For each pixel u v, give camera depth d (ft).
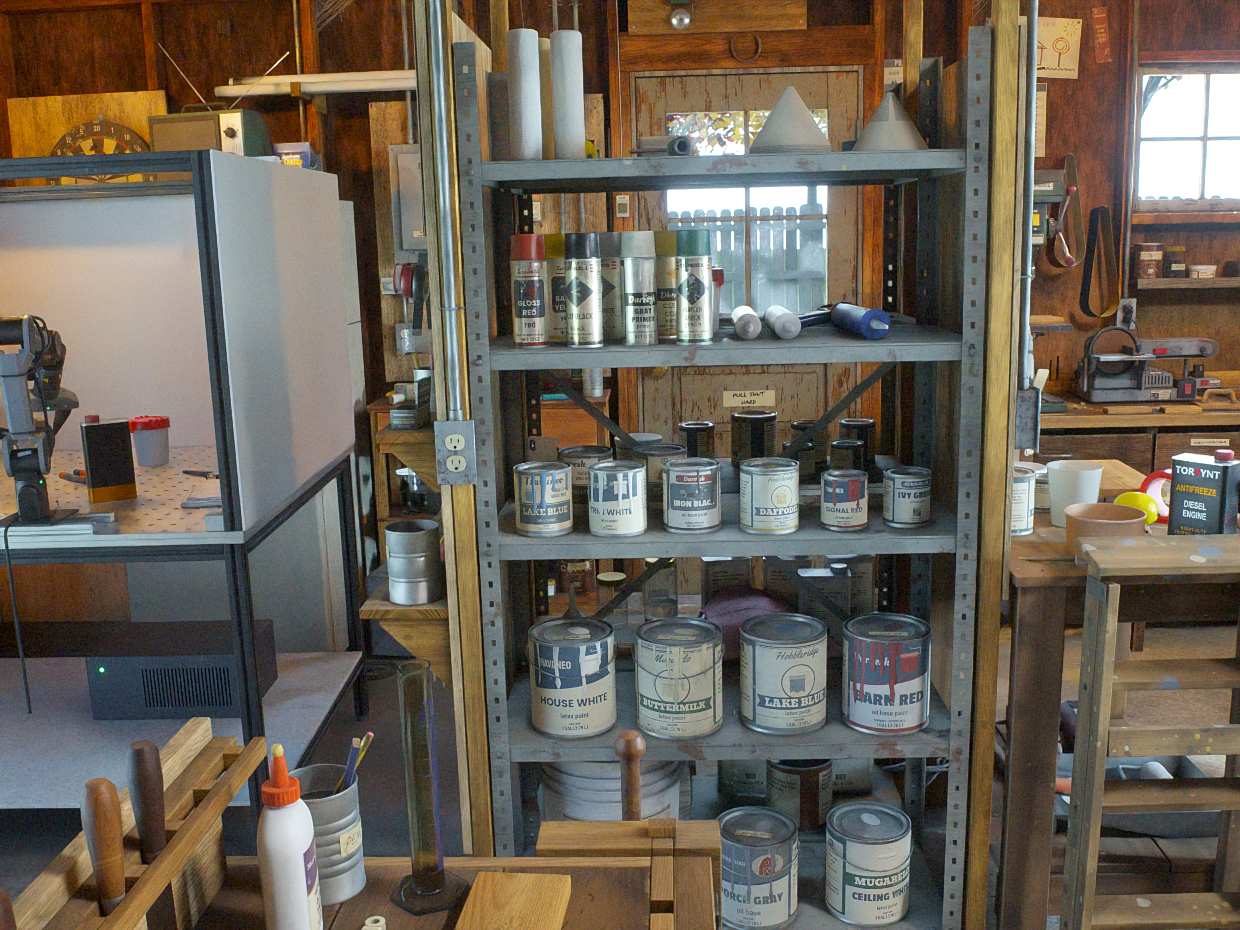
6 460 8.051
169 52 14.478
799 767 9.224
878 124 6.762
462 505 6.928
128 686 10.084
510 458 8.181
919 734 7.254
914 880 8.099
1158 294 14.575
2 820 9.920
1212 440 12.592
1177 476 6.963
